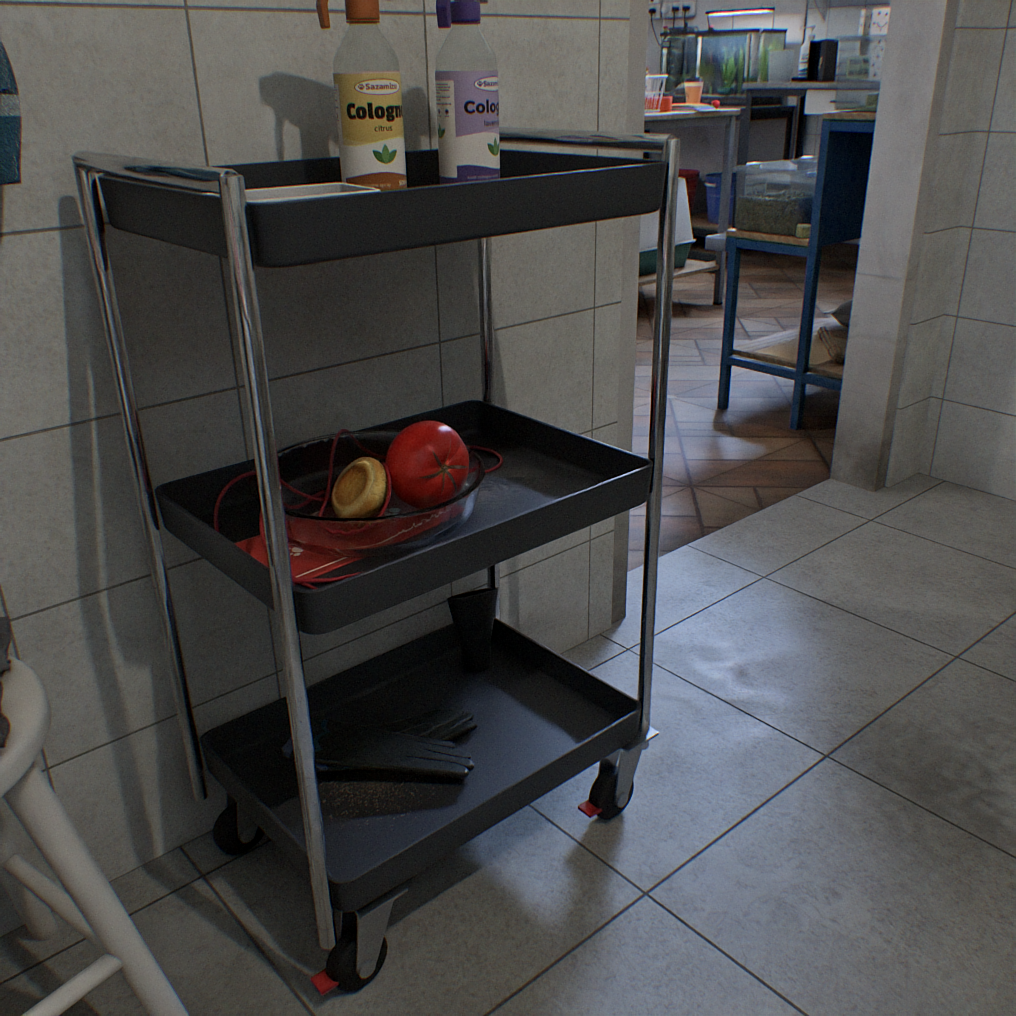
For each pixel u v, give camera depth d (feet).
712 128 18.595
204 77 3.376
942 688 5.290
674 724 5.038
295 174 3.577
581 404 5.135
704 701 5.216
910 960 3.690
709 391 10.189
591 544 5.543
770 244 8.705
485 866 4.160
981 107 6.911
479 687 4.594
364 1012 3.523
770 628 5.882
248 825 4.182
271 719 4.264
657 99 12.235
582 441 4.008
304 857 3.453
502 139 3.899
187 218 2.701
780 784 4.605
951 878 4.058
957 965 3.666
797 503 7.552
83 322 3.357
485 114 3.498
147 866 4.191
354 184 3.380
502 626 4.840
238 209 2.367
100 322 3.395
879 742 4.878
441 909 3.950
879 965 3.672
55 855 2.807
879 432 7.540
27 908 3.687
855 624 5.908
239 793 3.819
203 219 2.626
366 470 3.507
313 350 3.983
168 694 4.023
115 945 2.977
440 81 3.475
